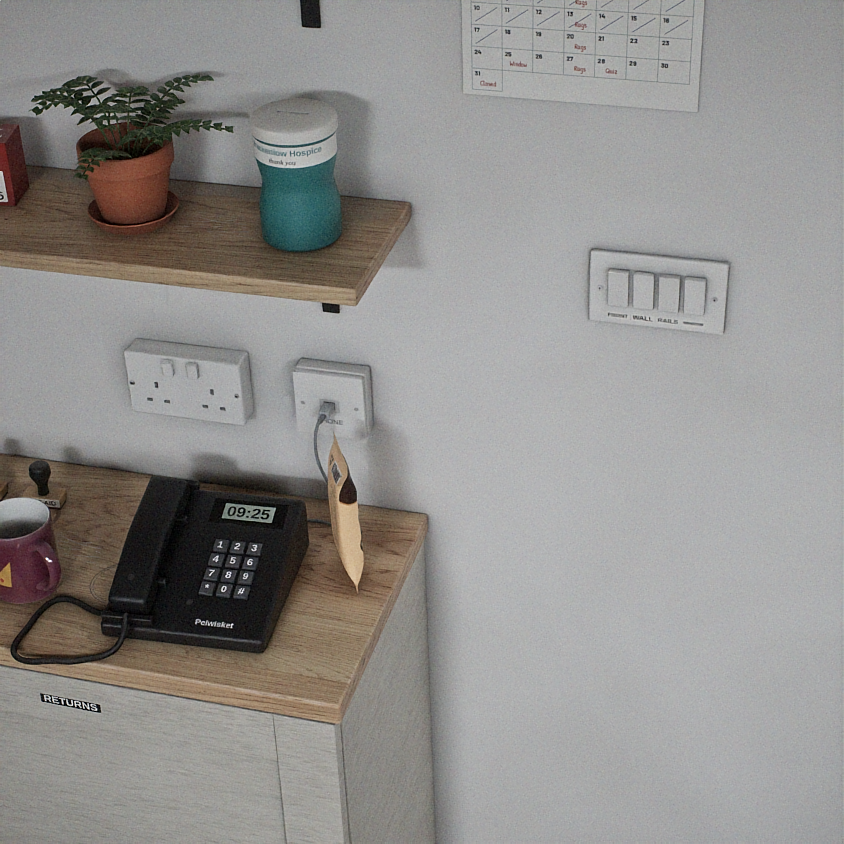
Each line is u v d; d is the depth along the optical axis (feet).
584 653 7.043
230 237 5.916
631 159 5.781
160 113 5.869
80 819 6.743
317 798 6.251
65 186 6.297
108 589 6.527
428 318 6.355
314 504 6.935
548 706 7.261
